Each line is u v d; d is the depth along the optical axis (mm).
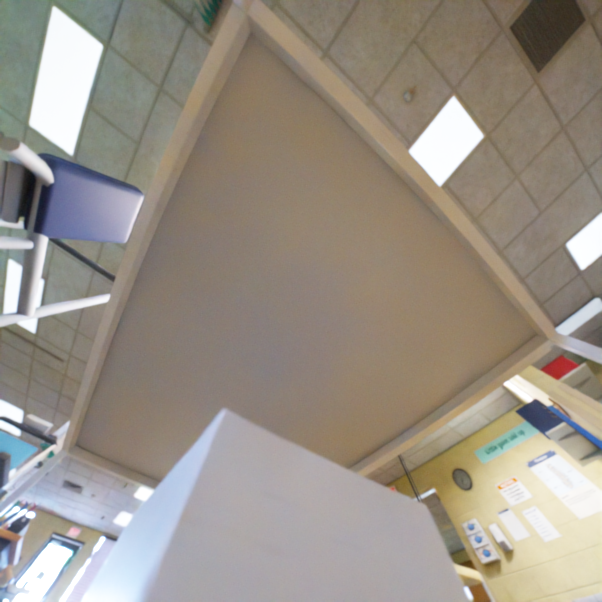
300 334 556
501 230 1956
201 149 393
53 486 4249
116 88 1565
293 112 368
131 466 846
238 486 135
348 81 1541
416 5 1350
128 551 150
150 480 874
